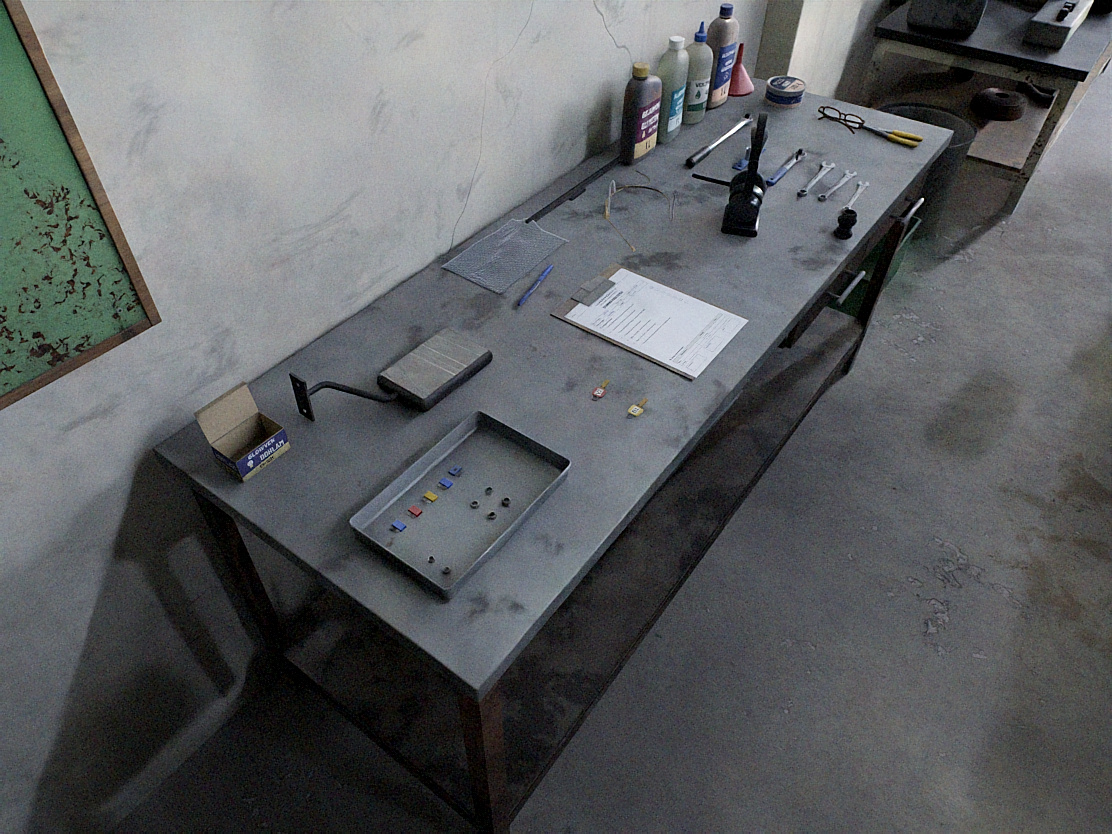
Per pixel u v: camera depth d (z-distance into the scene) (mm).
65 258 1052
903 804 1727
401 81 1415
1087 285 3098
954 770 1780
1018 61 3114
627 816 1701
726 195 1892
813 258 1705
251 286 1341
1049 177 3702
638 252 1716
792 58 2593
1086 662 1970
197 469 1262
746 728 1839
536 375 1430
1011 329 2901
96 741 1521
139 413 1270
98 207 1055
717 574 2136
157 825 1683
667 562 1923
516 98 1702
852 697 1896
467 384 1411
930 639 2008
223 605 1646
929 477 2391
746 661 1958
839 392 2653
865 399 2630
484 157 1700
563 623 1802
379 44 1340
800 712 1868
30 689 1339
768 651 1977
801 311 1589
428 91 1480
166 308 1226
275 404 1369
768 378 2401
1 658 1266
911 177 1959
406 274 1658
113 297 1131
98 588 1360
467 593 1105
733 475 2123
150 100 1069
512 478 1250
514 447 1298
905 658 1970
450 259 1689
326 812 1701
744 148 2063
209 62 1112
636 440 1317
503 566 1137
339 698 1672
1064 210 3494
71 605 1330
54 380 1110
